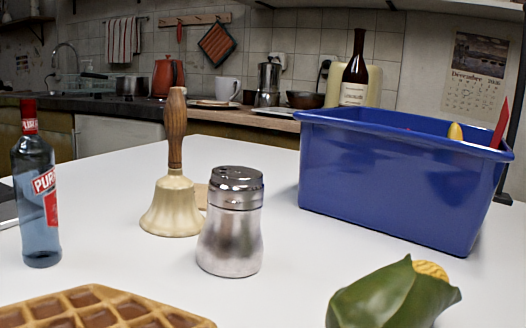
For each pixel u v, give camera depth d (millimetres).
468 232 345
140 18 1835
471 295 293
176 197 414
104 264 359
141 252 382
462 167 330
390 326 195
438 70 1088
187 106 1267
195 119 1196
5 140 2103
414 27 1095
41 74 2641
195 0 1654
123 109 1368
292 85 1478
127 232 428
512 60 901
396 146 378
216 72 1700
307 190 483
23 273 341
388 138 381
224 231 326
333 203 461
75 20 2238
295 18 1374
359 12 1202
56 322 250
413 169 372
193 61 1764
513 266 339
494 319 257
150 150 839
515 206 537
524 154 958
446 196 352
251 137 1081
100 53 2168
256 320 278
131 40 1906
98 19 2095
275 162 753
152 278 336
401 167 381
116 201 524
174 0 1729
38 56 2604
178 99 386
